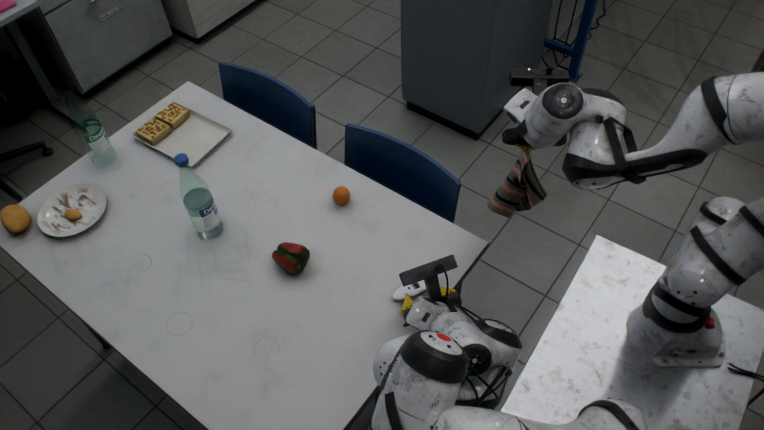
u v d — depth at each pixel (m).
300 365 1.418
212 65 3.349
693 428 1.271
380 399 0.915
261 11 3.667
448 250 1.609
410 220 1.677
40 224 1.692
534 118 1.146
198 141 1.901
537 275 2.416
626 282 1.505
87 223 1.697
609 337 1.413
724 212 1.149
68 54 2.954
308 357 1.430
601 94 1.128
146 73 3.327
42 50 3.081
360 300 1.522
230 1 3.471
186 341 1.467
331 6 3.672
